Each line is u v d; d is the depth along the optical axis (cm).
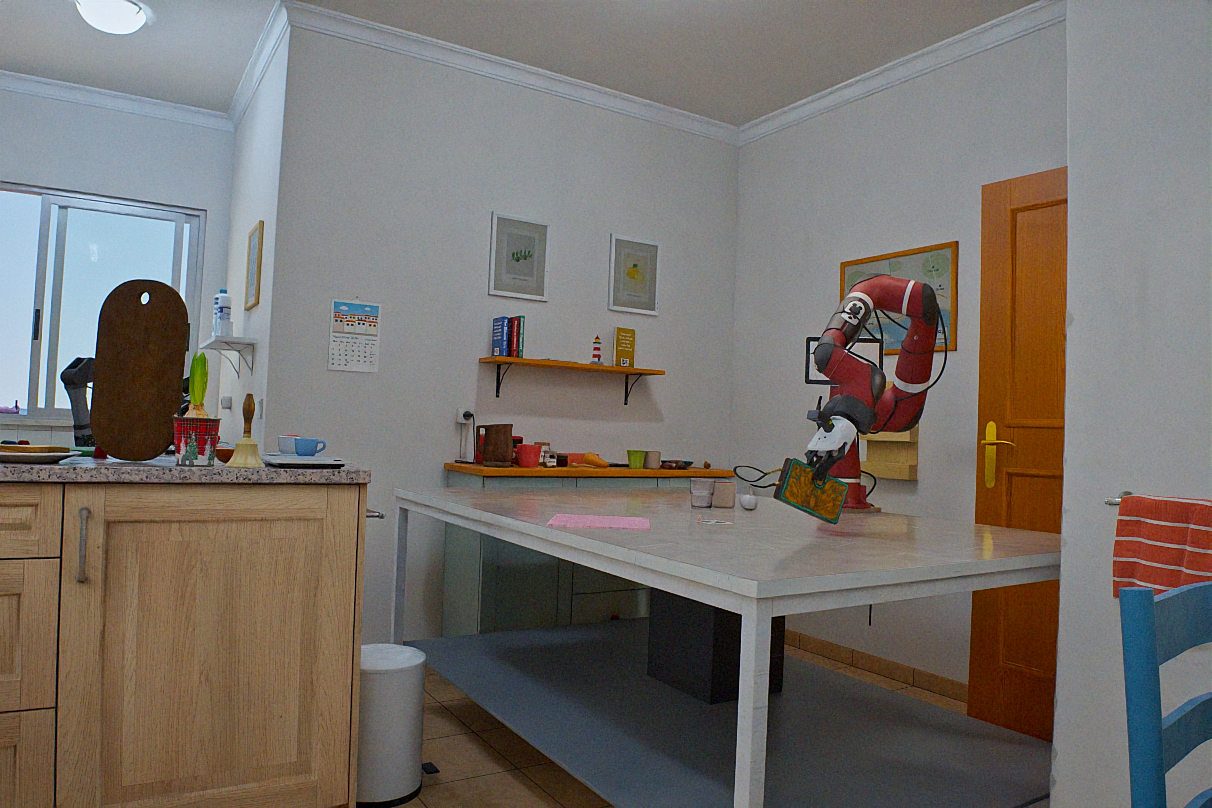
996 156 319.4
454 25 341.3
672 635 255.9
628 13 326.3
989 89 323.0
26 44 363.6
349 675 183.5
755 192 439.9
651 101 414.6
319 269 334.2
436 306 360.6
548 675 262.0
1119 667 158.2
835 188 391.4
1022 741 214.5
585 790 230.0
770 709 236.5
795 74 375.6
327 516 181.3
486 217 373.4
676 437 429.1
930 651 334.1
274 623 175.2
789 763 197.0
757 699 134.8
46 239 411.2
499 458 334.6
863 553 170.8
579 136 399.4
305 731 178.7
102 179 421.8
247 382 365.8
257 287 349.4
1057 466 278.1
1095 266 166.6
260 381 336.0
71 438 413.8
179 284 444.9
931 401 340.5
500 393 376.6
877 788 183.6
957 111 335.4
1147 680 79.1
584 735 211.2
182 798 164.9
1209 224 148.3
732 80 385.5
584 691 247.3
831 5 312.4
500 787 229.6
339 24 335.9
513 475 331.2
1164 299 154.8
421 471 356.6
